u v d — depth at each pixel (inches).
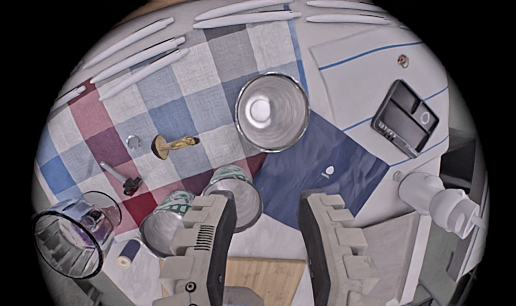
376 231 16.95
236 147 12.08
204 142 11.67
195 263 2.80
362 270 2.60
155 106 10.40
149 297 16.81
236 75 10.33
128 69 9.32
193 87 10.29
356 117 12.24
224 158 12.28
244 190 13.22
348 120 12.25
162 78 9.83
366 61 10.75
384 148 13.48
